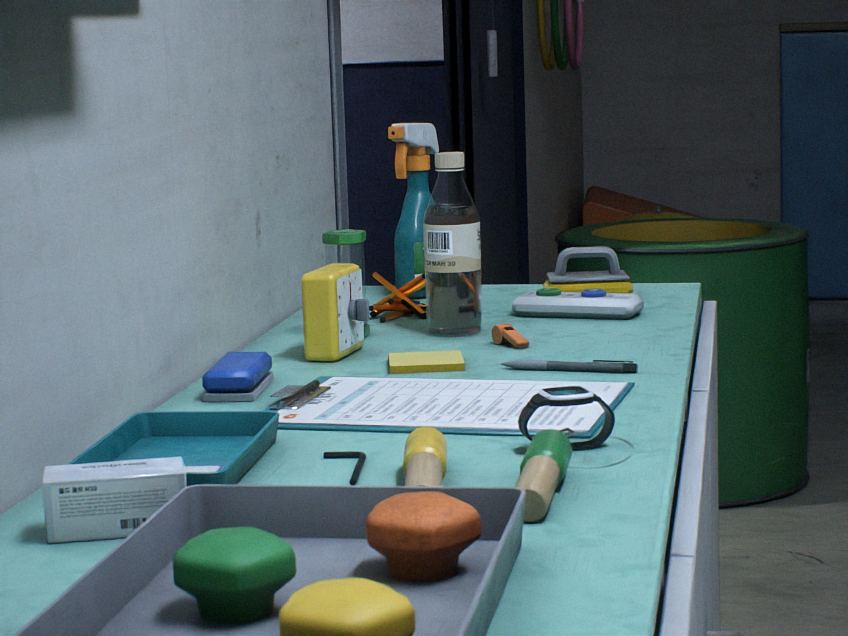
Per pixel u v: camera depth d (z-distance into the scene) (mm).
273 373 1922
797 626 3396
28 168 1472
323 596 1002
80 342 1585
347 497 1286
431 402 1731
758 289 4153
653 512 1342
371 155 4922
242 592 1096
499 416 1660
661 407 1694
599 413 1659
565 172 5926
